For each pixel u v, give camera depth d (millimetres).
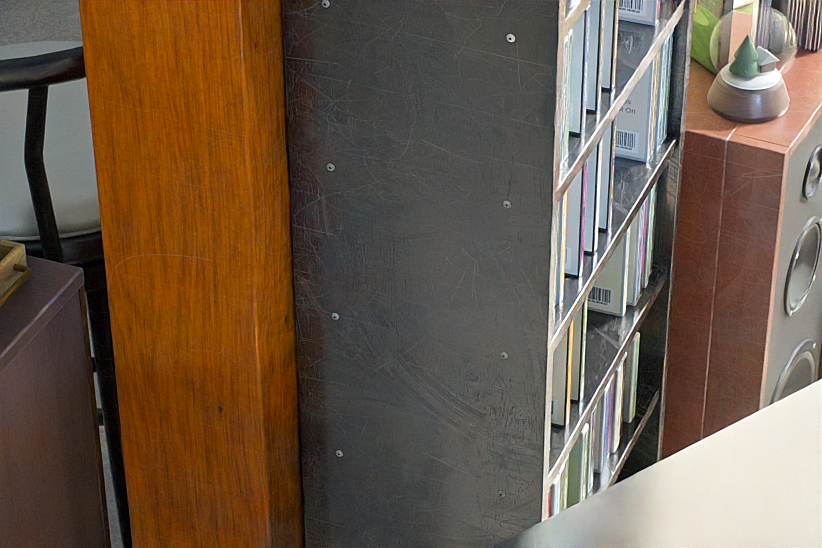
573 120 2033
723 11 2459
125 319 2108
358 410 2157
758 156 2391
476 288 2025
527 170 1937
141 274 2071
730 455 1828
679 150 2354
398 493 2195
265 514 2177
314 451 2207
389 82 1942
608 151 2153
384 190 2005
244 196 1976
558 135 1917
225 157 1961
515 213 1965
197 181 1987
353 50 1938
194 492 2197
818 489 1794
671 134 2347
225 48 1898
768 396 2624
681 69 2302
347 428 2174
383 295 2070
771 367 2601
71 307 2117
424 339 2079
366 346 2110
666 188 2384
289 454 2195
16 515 2104
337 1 1917
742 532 1752
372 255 2050
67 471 2182
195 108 1944
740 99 2418
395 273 2051
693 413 2610
